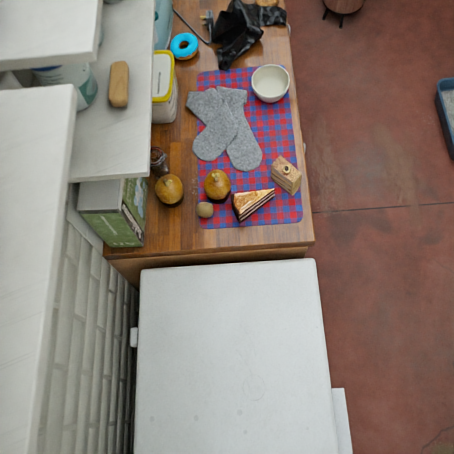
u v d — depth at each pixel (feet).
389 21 8.362
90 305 3.453
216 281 3.802
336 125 7.568
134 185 3.537
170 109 4.083
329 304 6.391
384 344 6.107
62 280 2.978
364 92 7.781
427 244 6.604
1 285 1.316
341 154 7.338
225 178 3.692
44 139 1.513
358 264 6.582
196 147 4.092
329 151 7.381
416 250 6.584
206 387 3.472
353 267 6.572
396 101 7.646
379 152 7.287
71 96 1.582
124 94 2.591
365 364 6.029
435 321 6.164
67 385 2.956
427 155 7.183
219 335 3.620
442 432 5.627
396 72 7.886
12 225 1.392
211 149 4.069
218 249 3.748
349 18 8.483
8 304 1.290
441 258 6.502
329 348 6.154
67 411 2.912
